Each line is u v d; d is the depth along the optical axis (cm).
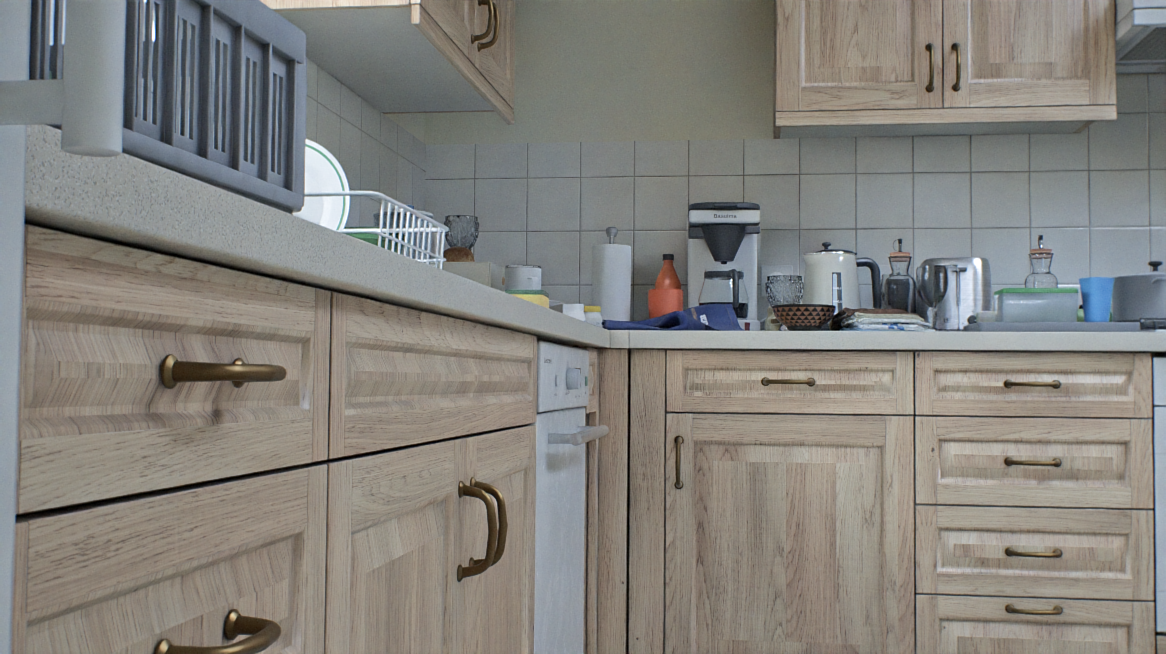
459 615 148.9
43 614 61.9
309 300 98.4
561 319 211.0
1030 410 271.0
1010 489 270.8
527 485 194.8
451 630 145.3
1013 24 298.9
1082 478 269.5
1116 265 324.6
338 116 277.7
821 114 304.1
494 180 348.7
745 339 277.7
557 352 219.6
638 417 282.9
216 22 82.5
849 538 275.1
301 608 97.4
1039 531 269.9
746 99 340.9
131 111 70.9
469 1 258.9
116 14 47.8
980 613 270.4
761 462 278.5
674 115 343.4
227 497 83.2
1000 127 321.6
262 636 77.9
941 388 274.3
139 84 72.9
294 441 95.3
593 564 276.7
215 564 83.1
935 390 274.6
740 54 341.7
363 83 280.2
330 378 103.6
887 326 276.9
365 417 112.7
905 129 325.2
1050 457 270.0
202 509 79.4
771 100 339.9
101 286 67.0
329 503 103.2
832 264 310.0
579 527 252.3
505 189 348.2
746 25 341.8
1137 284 300.1
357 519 110.5
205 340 81.6
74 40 47.1
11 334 51.3
